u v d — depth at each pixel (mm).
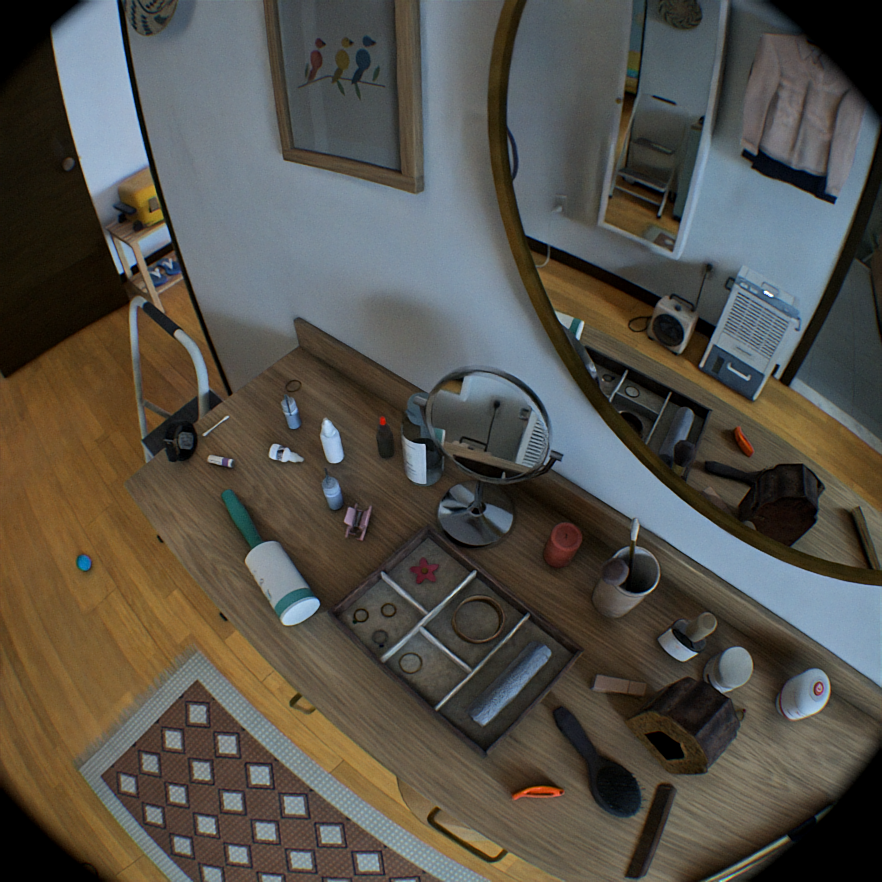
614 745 524
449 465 812
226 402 909
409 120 463
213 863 897
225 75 607
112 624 1378
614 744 525
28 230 1798
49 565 1496
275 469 812
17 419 1985
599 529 703
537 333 579
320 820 1033
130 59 728
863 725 445
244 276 1014
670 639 572
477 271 579
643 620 634
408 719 565
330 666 610
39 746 1033
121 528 1618
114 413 1982
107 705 1191
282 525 747
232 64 579
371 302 766
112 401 2030
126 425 1935
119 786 1012
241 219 868
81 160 1966
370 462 818
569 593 669
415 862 953
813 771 425
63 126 1565
